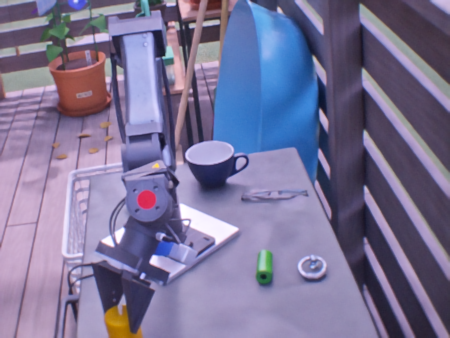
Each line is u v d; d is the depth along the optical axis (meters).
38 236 2.470
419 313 1.214
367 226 1.536
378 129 1.353
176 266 1.251
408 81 1.133
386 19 1.200
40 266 2.301
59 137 3.195
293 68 1.770
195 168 1.474
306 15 1.894
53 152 3.064
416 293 1.230
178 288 1.213
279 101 1.718
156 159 1.067
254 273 1.222
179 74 2.912
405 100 1.162
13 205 2.690
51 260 2.326
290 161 1.562
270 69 1.739
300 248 1.268
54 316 2.057
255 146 2.440
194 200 1.470
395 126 1.246
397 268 1.331
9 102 3.671
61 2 3.621
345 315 1.087
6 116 3.504
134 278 1.063
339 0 1.343
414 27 1.064
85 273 1.287
